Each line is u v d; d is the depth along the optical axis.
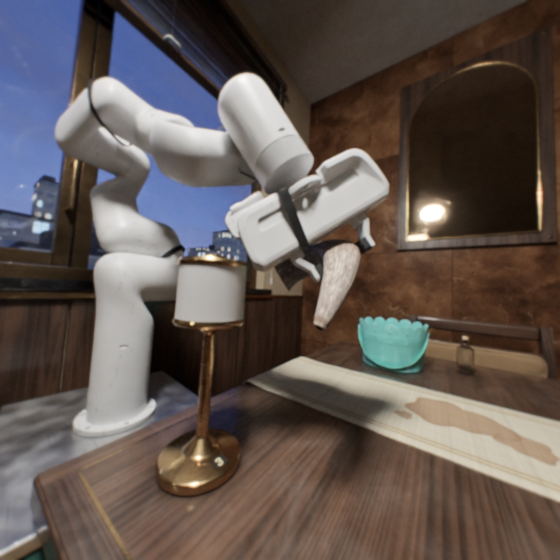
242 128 0.274
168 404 0.485
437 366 0.681
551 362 0.717
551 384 0.580
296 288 1.618
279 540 0.188
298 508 0.216
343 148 1.586
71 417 0.422
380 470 0.268
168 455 0.257
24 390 0.554
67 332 0.625
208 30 0.938
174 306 0.865
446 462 0.287
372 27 1.242
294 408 0.398
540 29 1.061
